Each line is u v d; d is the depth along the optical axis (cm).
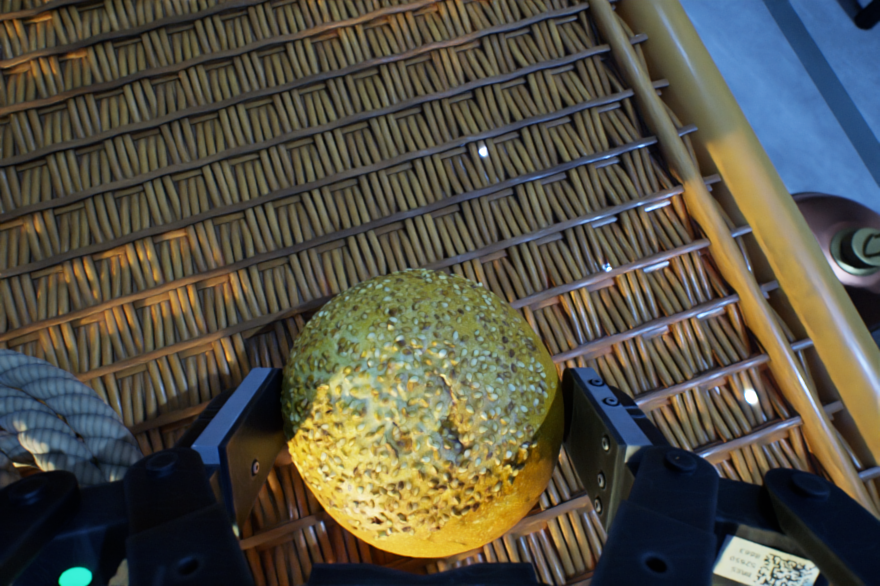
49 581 7.4
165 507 7.2
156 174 16.8
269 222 16.7
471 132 17.7
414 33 18.9
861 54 77.6
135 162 17.3
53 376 12.7
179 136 17.5
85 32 18.5
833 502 7.4
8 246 16.4
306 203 16.9
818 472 15.1
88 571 7.5
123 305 15.8
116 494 8.2
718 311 16.2
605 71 18.6
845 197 64.5
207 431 9.3
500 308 11.9
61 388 12.5
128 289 16.0
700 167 17.6
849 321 15.4
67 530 7.4
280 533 14.0
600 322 16.2
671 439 15.1
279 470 14.9
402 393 10.2
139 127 17.3
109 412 12.4
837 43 78.1
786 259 16.0
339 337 11.0
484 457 10.1
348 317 11.2
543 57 18.8
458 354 10.5
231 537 6.0
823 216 62.1
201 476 7.9
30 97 17.7
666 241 16.7
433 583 6.2
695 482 7.8
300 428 10.8
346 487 10.3
